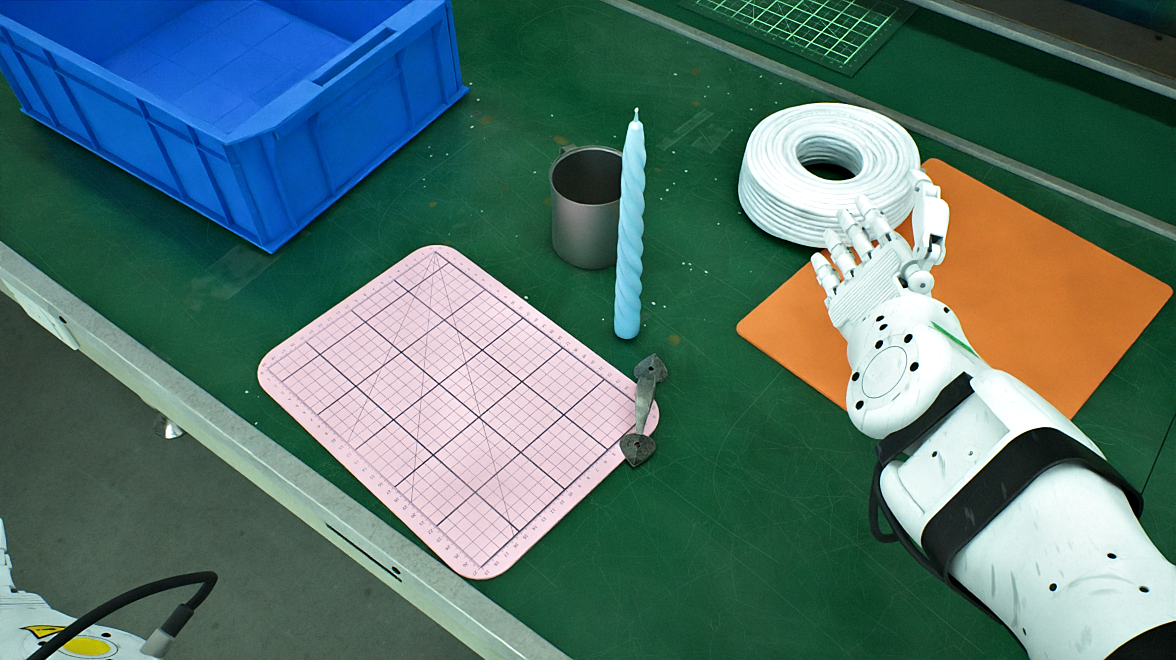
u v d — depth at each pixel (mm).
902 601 699
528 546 721
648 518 739
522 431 784
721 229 933
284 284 885
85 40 1038
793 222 892
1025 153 1006
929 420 550
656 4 1170
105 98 878
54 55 889
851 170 959
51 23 997
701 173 983
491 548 720
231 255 907
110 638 474
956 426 529
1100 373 825
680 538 729
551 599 698
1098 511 455
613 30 1136
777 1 1172
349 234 925
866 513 743
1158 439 787
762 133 942
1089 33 1119
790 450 778
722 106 1050
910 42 1126
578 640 680
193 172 890
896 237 731
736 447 780
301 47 1091
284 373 819
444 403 801
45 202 949
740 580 708
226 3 1144
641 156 681
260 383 812
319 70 850
